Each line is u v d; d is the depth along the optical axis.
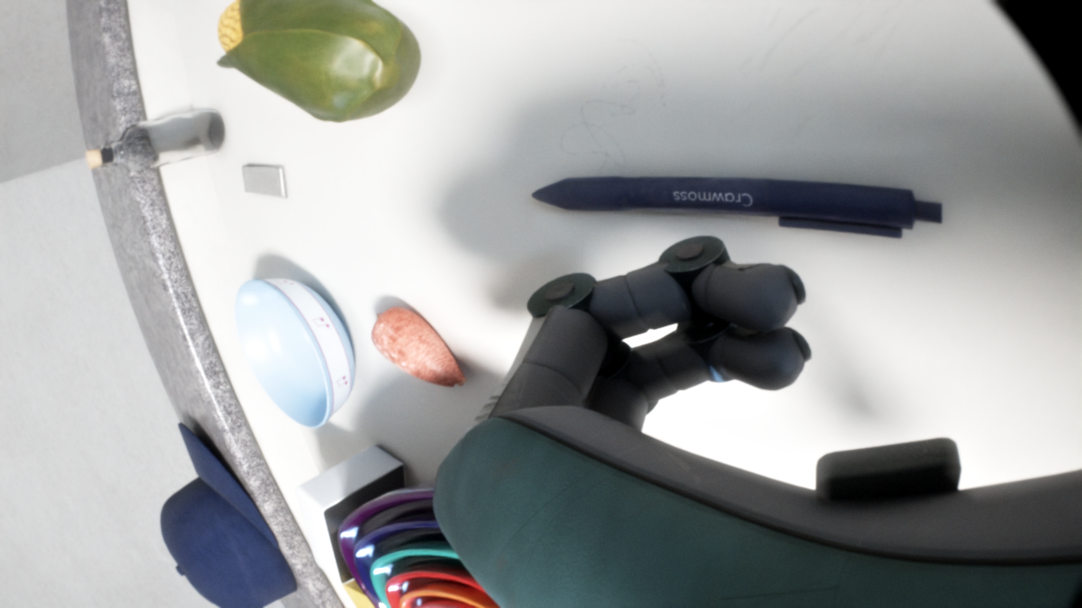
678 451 0.060
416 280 0.286
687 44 0.146
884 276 0.138
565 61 0.177
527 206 0.219
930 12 0.089
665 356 0.119
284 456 0.504
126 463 1.335
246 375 0.474
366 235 0.298
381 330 0.281
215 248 0.444
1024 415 0.115
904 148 0.116
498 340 0.265
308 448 0.488
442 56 0.210
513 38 0.185
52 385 1.184
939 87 0.100
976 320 0.120
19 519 1.108
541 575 0.055
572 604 0.050
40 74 0.580
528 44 0.183
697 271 0.105
